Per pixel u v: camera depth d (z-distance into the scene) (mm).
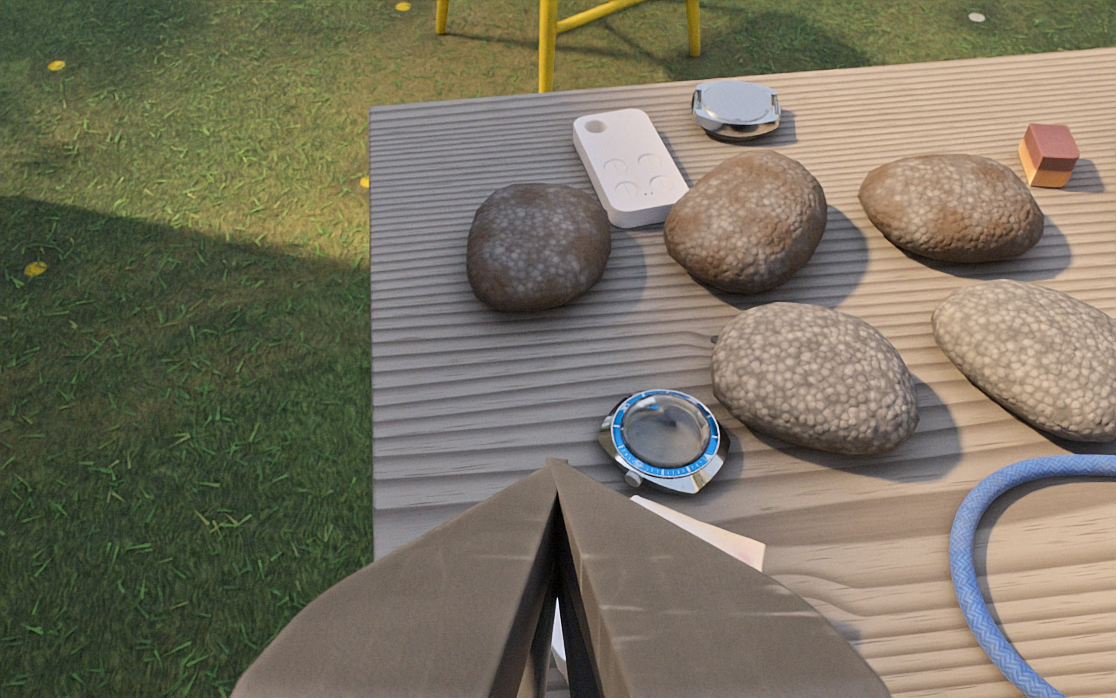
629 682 73
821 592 322
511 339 399
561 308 410
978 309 373
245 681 72
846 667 74
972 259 414
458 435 366
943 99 510
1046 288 383
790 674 73
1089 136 487
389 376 386
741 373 351
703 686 72
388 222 448
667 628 82
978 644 309
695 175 469
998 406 373
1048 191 459
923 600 319
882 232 431
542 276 392
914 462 356
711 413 359
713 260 397
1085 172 468
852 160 476
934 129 492
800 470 354
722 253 395
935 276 421
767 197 406
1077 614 316
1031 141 462
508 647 82
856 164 474
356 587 91
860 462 356
